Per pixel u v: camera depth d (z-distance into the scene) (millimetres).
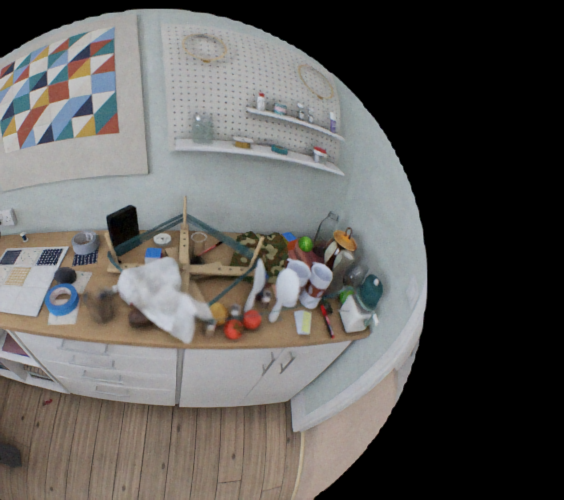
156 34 471
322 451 955
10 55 381
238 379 970
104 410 1384
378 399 1029
